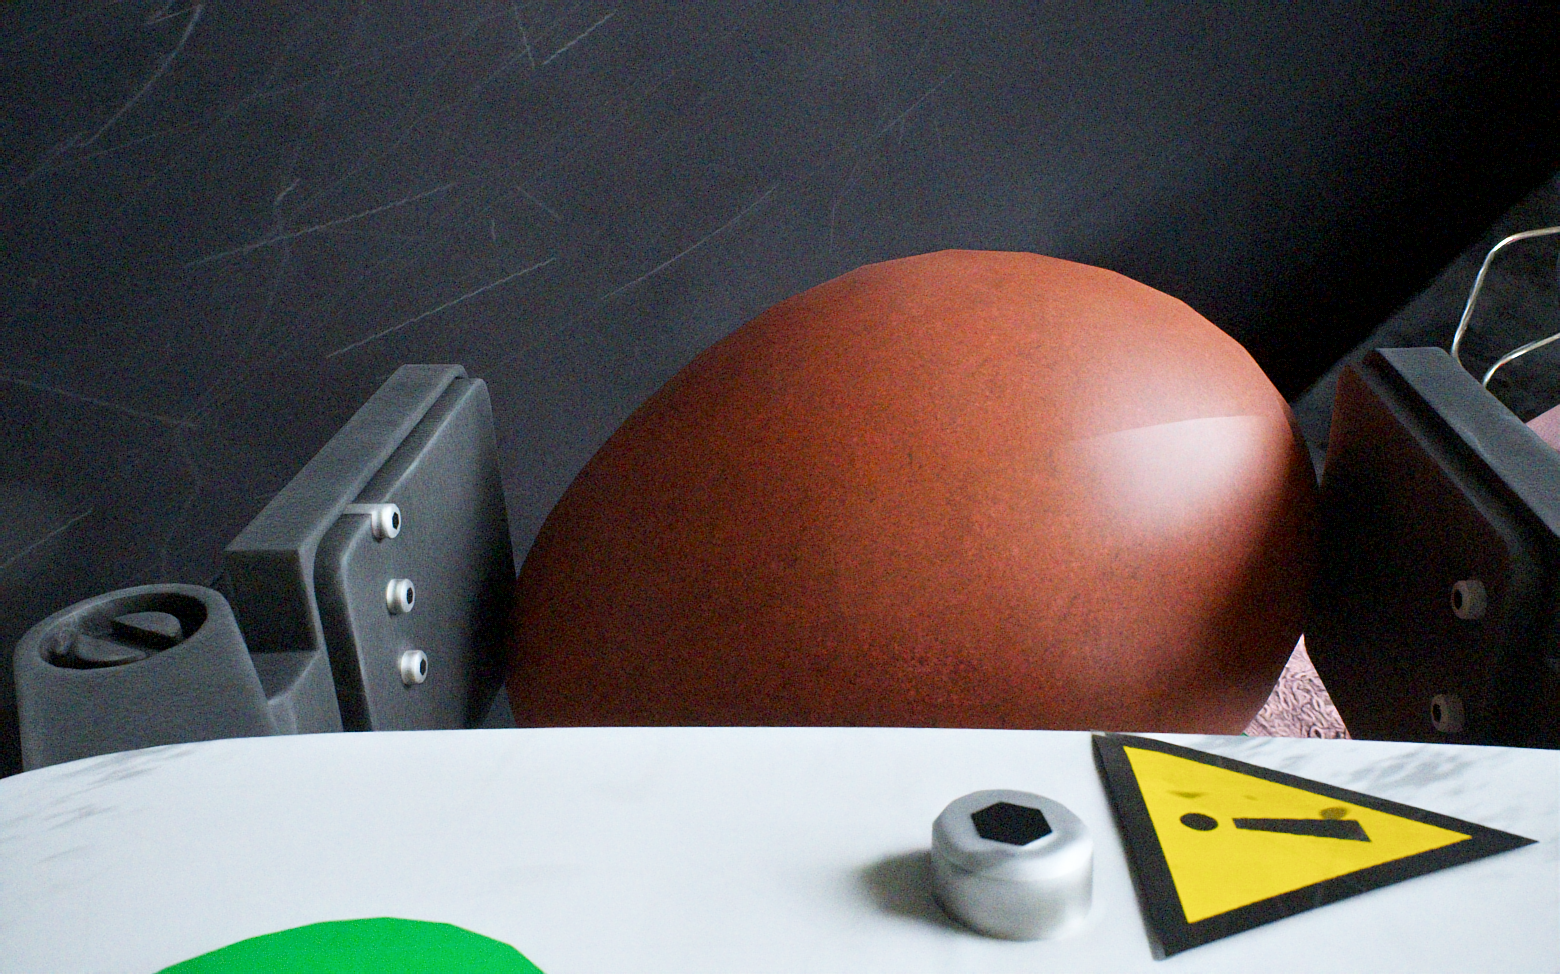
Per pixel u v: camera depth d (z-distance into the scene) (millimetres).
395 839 58
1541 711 92
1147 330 115
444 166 162
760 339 121
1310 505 119
